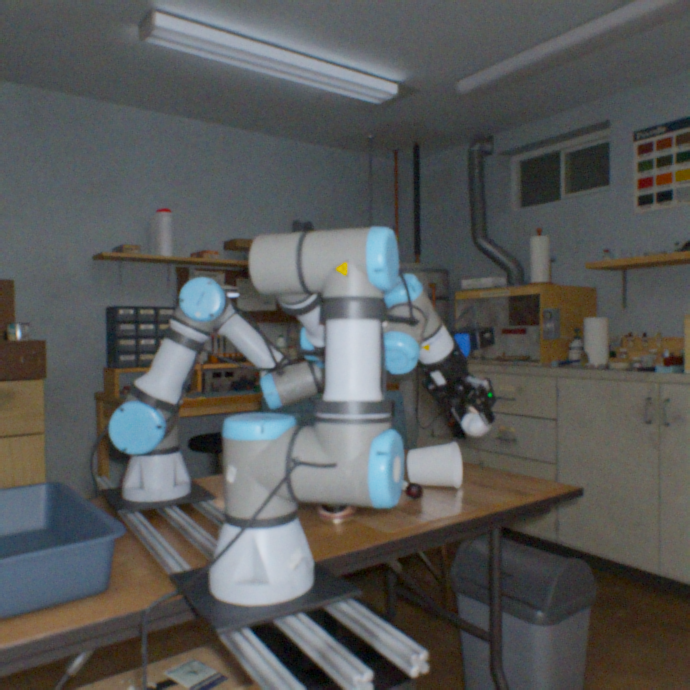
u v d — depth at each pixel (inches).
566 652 61.09
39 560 29.39
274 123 142.02
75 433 124.77
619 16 91.74
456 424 137.93
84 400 125.74
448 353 39.10
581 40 97.52
